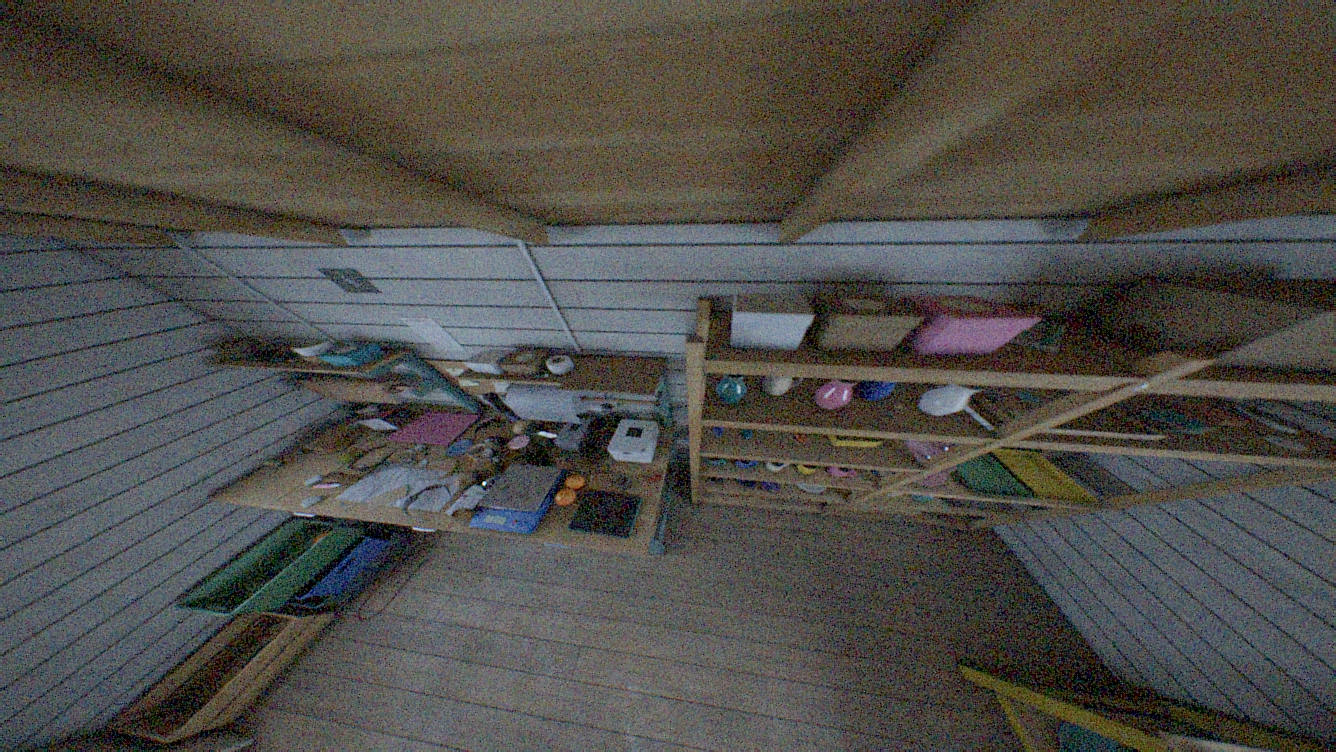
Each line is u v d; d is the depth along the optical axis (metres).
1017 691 0.913
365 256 0.757
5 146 0.294
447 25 0.151
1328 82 0.184
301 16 0.147
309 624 1.214
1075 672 1.099
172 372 1.013
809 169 0.327
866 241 0.587
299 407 1.335
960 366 0.496
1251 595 0.838
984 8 0.131
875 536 1.563
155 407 0.987
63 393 0.844
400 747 0.974
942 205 0.459
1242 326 0.443
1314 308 0.391
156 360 0.982
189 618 1.089
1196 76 0.181
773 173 0.340
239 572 1.159
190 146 0.201
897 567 1.428
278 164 0.241
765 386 0.823
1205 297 0.480
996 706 1.029
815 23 0.148
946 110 0.149
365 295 0.885
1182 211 0.396
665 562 1.468
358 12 0.144
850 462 0.920
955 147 0.273
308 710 1.051
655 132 0.253
